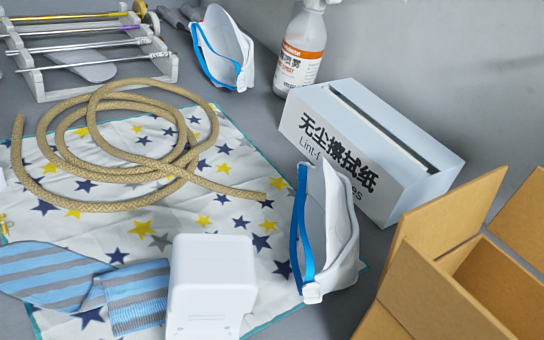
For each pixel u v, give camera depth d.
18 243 0.407
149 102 0.617
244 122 0.644
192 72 0.722
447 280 0.252
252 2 0.863
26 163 0.489
